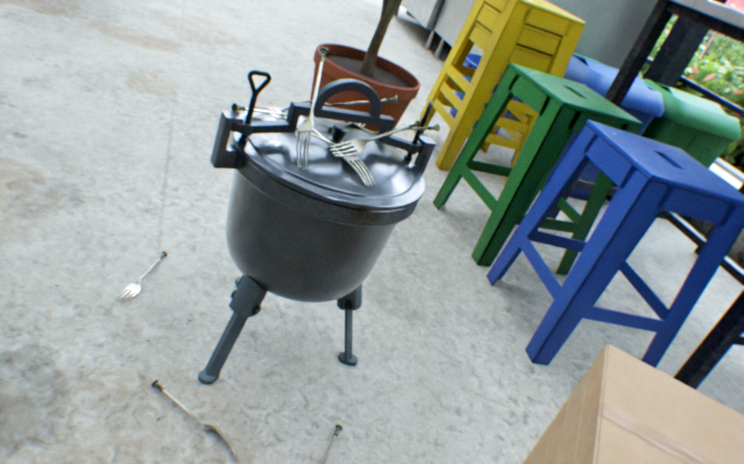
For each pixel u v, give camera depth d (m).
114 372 0.883
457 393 1.104
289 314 1.129
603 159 1.218
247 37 2.572
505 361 1.239
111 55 1.889
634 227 1.136
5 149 1.263
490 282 1.491
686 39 2.531
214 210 1.342
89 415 0.810
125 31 2.117
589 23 2.654
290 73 2.358
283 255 0.831
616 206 1.150
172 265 1.132
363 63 1.811
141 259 1.116
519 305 1.451
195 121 1.695
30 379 0.825
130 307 1.004
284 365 1.013
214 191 1.411
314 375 1.018
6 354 0.846
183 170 1.443
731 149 3.649
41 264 1.017
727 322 1.292
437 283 1.406
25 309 0.924
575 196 2.255
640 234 1.147
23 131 1.346
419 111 2.524
